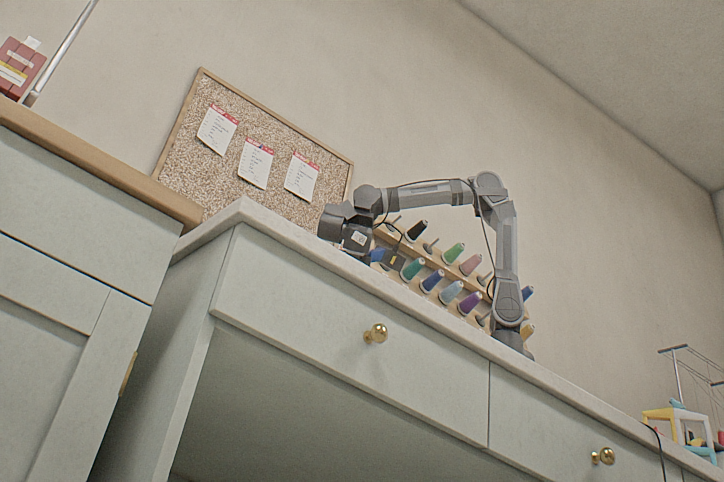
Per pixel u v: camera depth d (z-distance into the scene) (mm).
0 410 748
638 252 2935
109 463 884
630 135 3449
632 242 2947
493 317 1357
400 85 2546
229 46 2135
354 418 1034
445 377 1066
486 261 2334
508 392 1127
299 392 1005
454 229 2320
